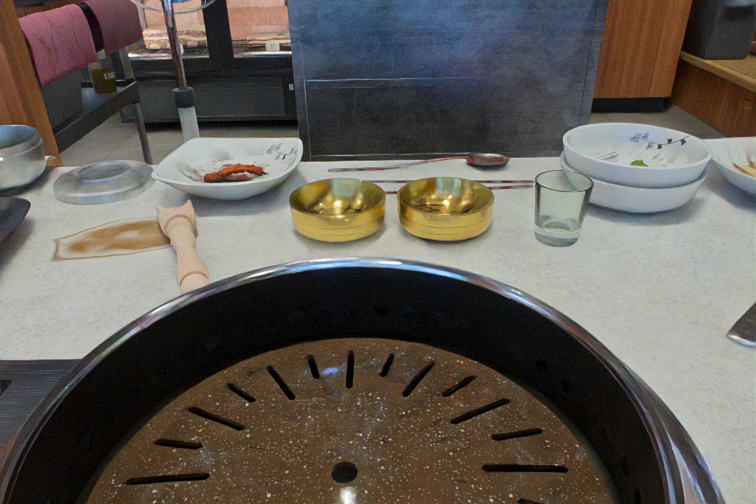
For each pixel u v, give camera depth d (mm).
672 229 533
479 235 531
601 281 459
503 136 1704
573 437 365
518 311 390
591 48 1579
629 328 406
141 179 634
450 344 444
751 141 644
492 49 1581
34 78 1218
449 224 496
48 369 375
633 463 305
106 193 606
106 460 365
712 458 308
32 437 290
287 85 3081
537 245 512
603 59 3183
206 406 393
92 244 530
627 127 623
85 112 1744
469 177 651
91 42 1549
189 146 662
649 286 452
